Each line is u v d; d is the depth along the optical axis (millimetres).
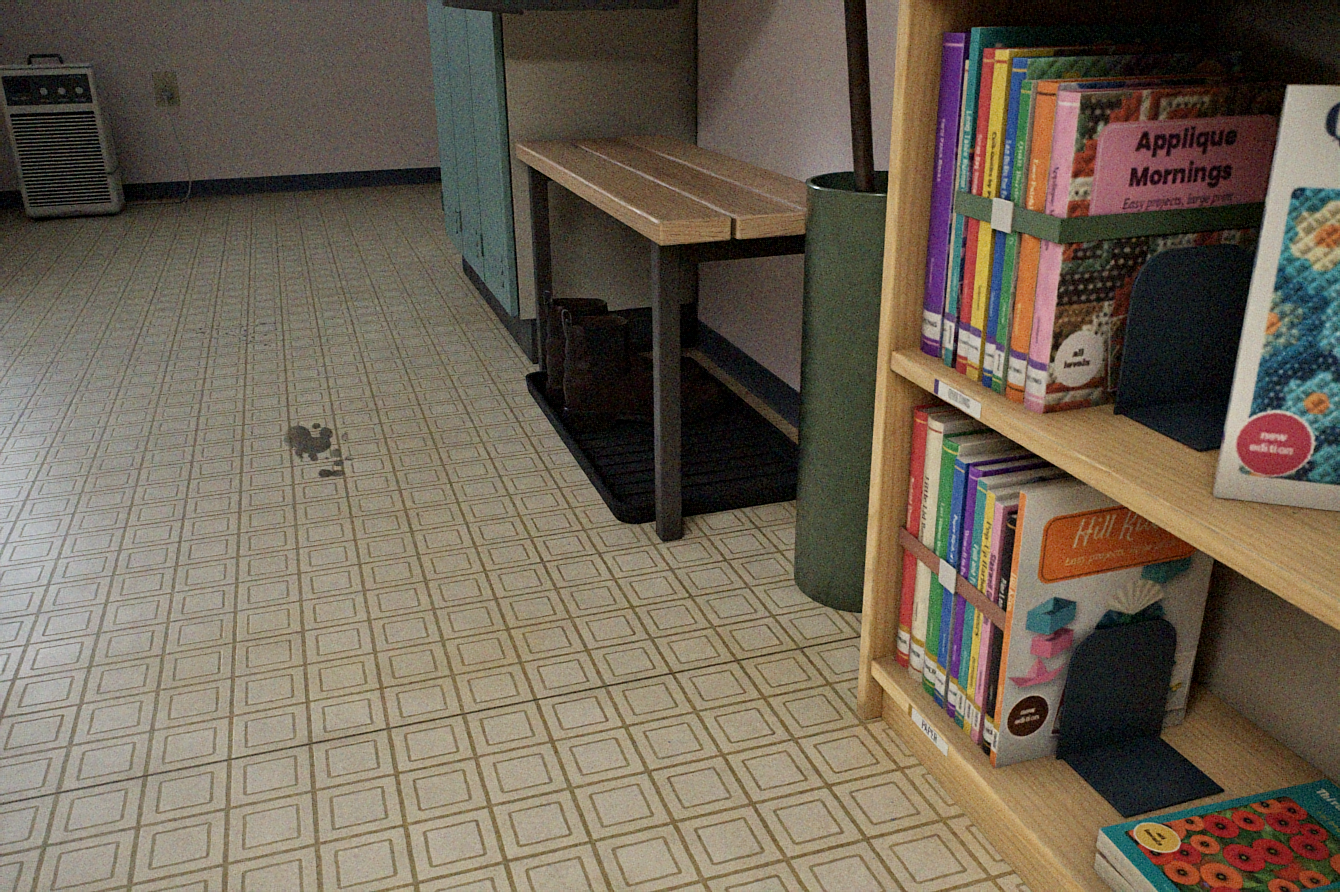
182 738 1160
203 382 2244
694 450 1862
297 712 1200
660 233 1359
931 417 1020
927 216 989
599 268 2295
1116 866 842
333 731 1168
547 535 1588
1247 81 850
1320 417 683
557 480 1768
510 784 1086
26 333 2593
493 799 1066
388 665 1283
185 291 2951
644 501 1669
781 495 1671
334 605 1412
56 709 1211
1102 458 783
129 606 1415
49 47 4052
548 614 1385
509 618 1377
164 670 1279
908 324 1022
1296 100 629
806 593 1412
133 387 2220
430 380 2239
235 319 2685
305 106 4385
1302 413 685
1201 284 844
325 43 4330
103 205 3969
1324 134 630
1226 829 855
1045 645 949
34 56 3802
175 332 2586
